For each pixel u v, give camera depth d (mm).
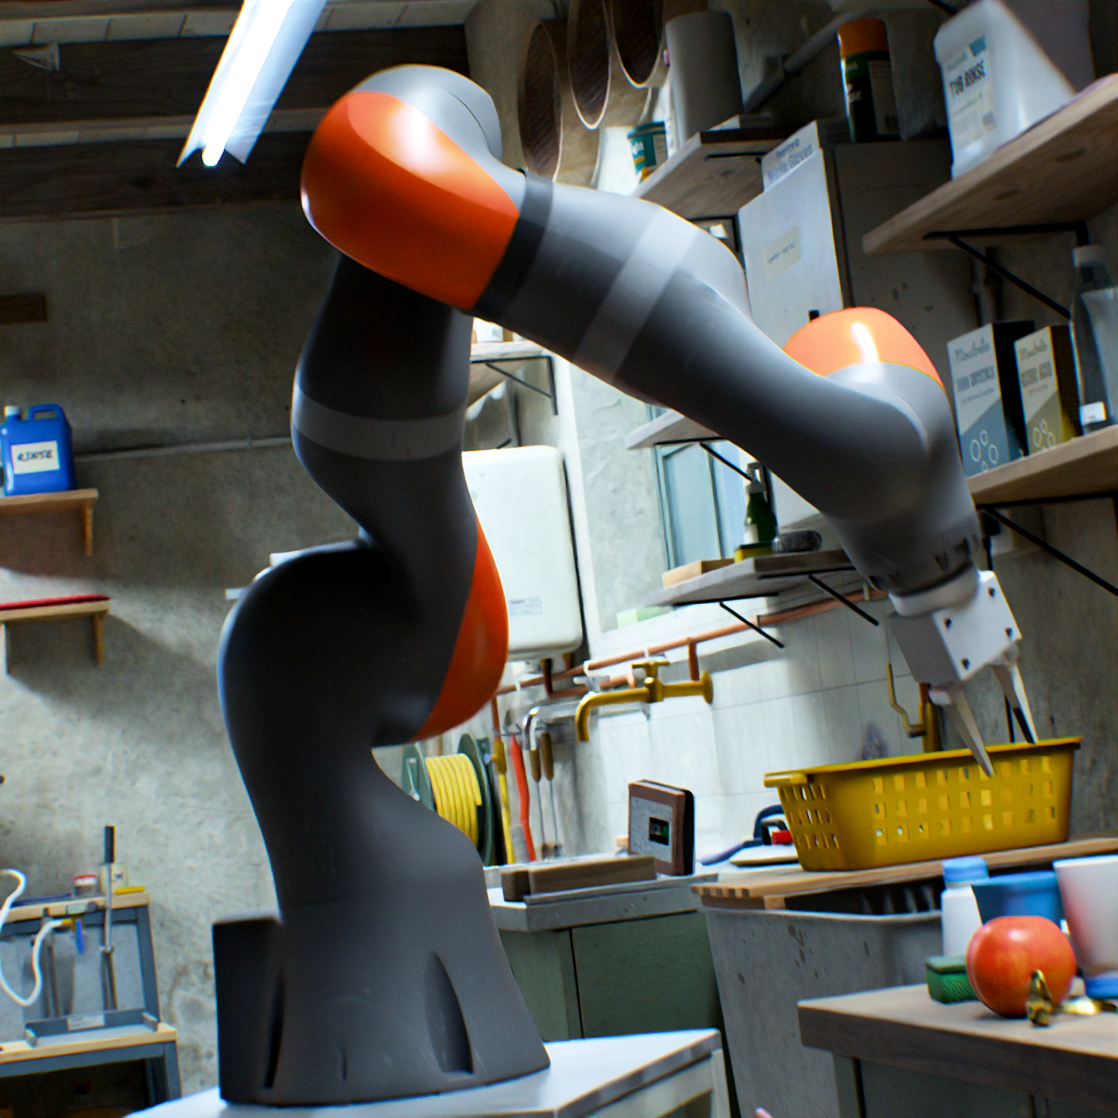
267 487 7364
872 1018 2186
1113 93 2509
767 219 3636
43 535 7200
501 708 6279
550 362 5531
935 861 2864
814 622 4121
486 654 2168
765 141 3830
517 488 5437
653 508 5424
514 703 6146
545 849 5765
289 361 7419
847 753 4033
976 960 2038
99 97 5791
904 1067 2130
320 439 2048
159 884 7169
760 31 4131
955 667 1994
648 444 4277
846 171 3415
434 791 6330
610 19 4649
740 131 3821
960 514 1974
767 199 3629
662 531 5401
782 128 3837
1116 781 3176
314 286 7461
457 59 5999
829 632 4060
